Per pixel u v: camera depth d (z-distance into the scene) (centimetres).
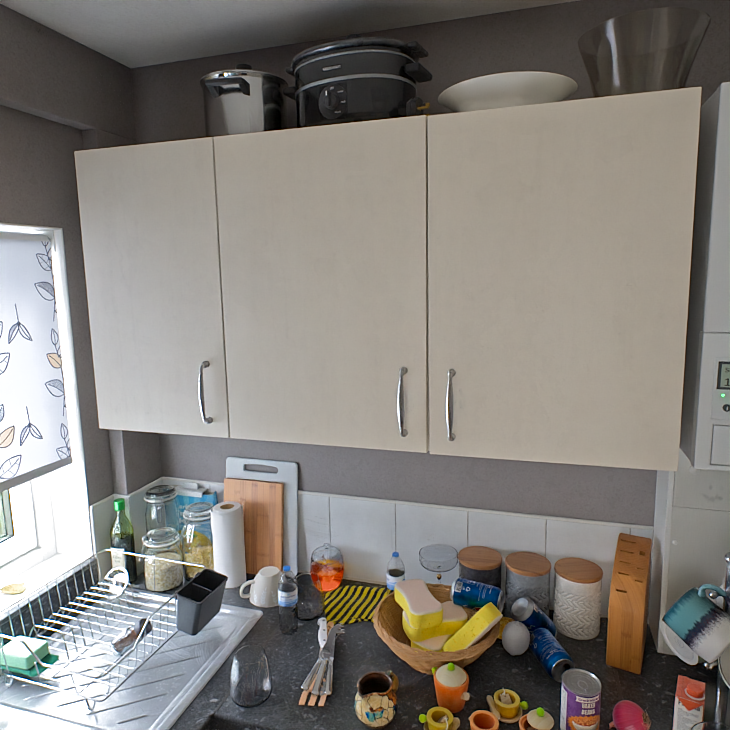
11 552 158.3
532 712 112.0
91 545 167.2
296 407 135.3
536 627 138.1
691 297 119.6
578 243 111.6
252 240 132.3
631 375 112.4
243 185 130.9
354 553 171.7
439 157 117.0
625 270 109.9
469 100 120.1
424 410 126.1
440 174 117.5
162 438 187.4
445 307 121.3
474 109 120.6
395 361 126.4
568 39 135.1
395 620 144.1
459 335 121.3
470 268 118.5
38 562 165.5
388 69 123.4
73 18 137.5
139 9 133.6
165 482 188.7
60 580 155.8
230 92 134.0
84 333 162.3
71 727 118.2
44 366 152.7
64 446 159.7
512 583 147.0
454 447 125.3
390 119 118.8
